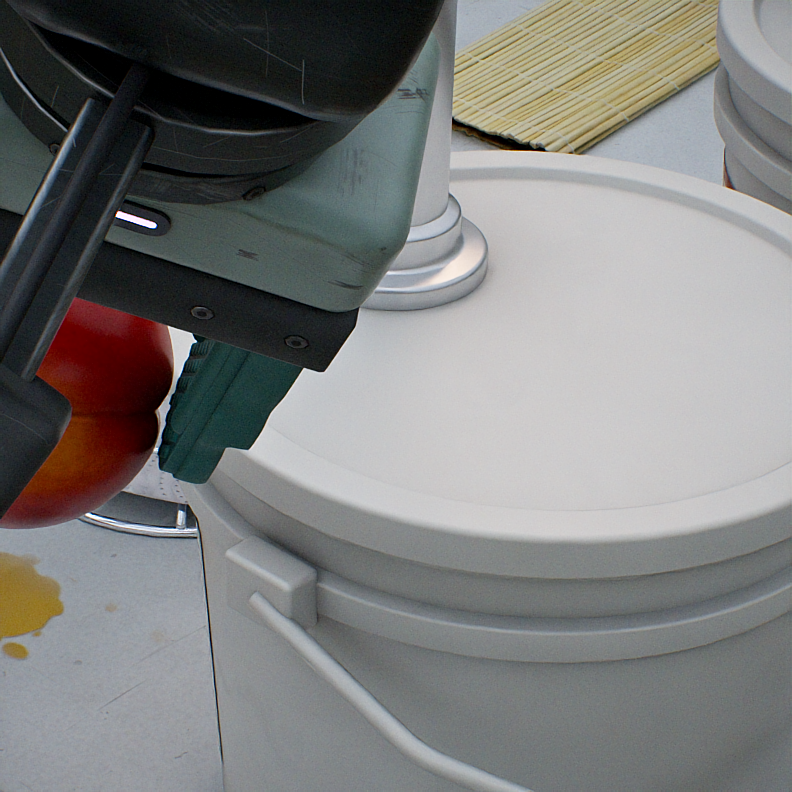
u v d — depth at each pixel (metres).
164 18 0.340
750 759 0.717
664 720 0.681
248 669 0.721
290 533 0.666
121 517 0.959
